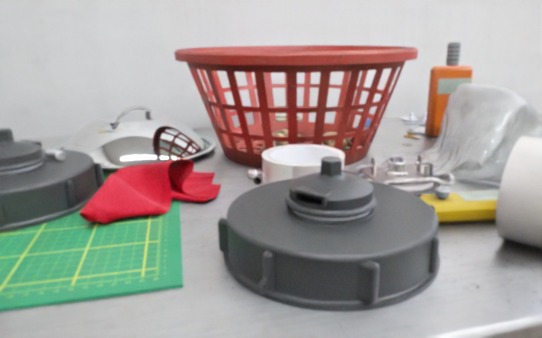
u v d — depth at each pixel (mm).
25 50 809
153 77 877
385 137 798
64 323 288
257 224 340
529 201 342
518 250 378
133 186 492
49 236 408
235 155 637
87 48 834
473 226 426
